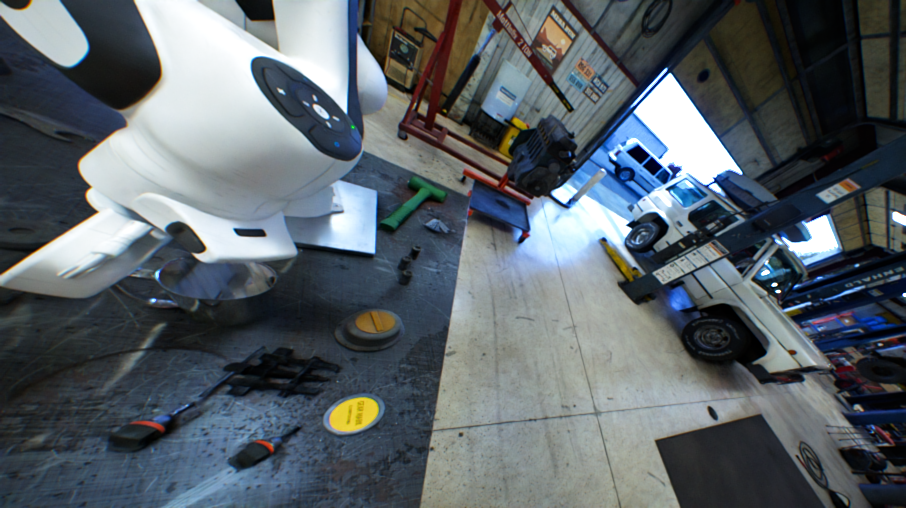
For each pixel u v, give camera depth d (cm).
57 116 39.7
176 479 25.9
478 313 165.2
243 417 31.0
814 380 732.5
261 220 23.1
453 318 151.4
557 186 439.4
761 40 344.7
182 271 28.5
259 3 26.8
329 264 49.5
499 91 334.6
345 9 21.9
